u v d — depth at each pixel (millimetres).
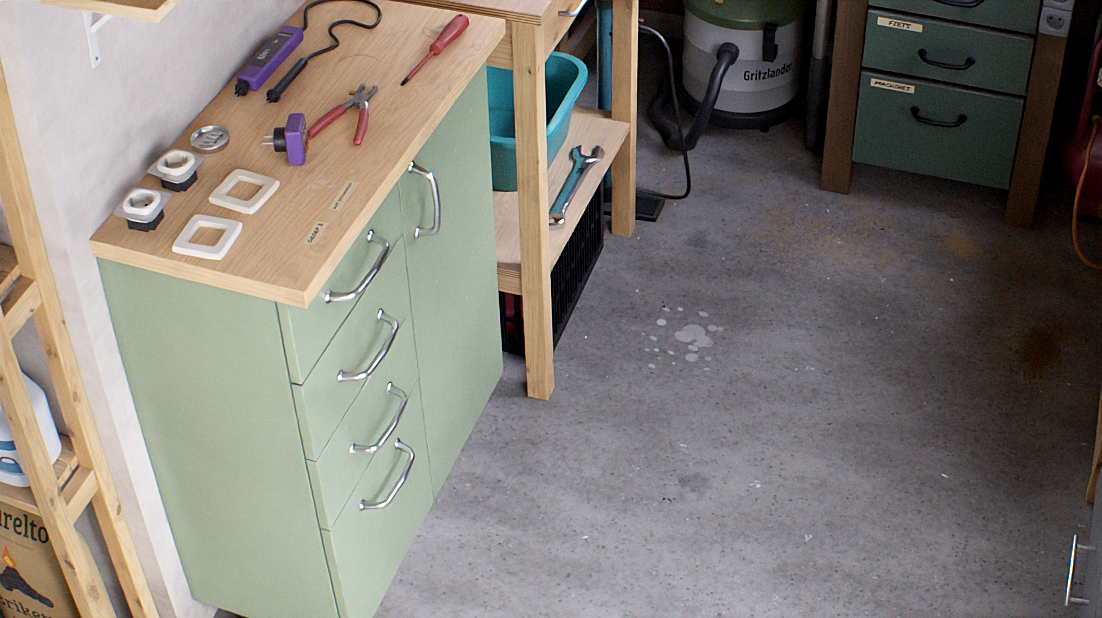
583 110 3454
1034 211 3690
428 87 2423
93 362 2149
